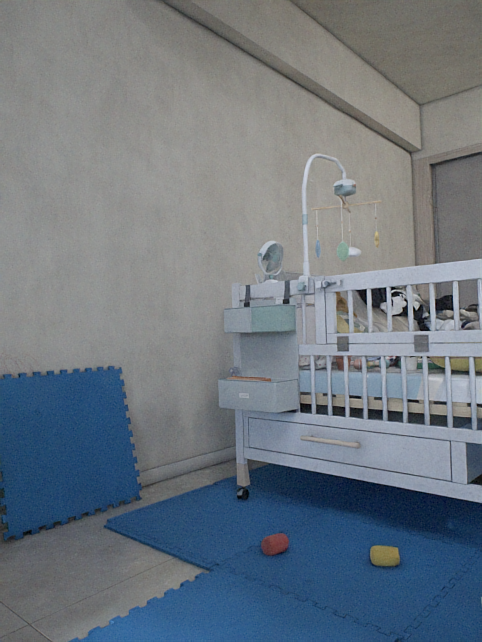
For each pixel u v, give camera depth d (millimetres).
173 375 2634
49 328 2132
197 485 2438
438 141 4926
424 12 3568
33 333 2079
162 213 2624
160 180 2624
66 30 2252
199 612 1303
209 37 2949
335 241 3923
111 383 2316
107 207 2374
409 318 1690
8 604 1389
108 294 2358
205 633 1210
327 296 1900
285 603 1334
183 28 2794
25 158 2085
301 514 1983
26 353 2054
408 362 1842
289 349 2006
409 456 1687
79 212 2262
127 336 2428
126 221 2452
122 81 2469
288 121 3515
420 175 5044
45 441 2016
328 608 1304
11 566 1622
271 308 1934
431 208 4995
